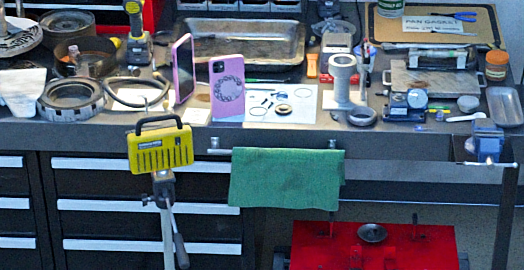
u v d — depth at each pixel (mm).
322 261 3528
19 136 3162
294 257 3546
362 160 4170
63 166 3235
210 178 3255
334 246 3594
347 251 3571
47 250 3440
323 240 3622
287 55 3462
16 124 3140
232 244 3370
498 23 3637
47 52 3498
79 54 3368
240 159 3074
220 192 3280
